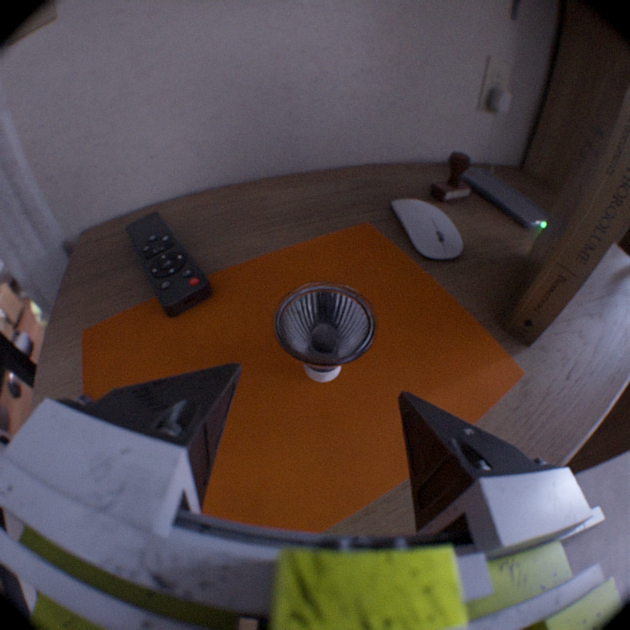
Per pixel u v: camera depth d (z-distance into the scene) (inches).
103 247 10.57
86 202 11.57
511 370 7.16
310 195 12.85
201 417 2.78
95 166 10.51
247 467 5.62
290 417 6.39
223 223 11.32
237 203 12.38
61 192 10.39
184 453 2.12
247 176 14.76
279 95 11.78
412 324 8.15
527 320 7.19
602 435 17.30
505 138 18.02
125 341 7.52
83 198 11.32
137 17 6.08
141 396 2.81
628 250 27.90
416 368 7.24
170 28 7.21
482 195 14.01
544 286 6.25
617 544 20.93
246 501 5.15
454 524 2.49
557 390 6.68
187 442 2.29
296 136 13.91
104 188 11.59
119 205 12.70
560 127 14.57
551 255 5.69
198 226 11.22
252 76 10.54
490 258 10.38
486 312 8.53
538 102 15.54
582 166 5.25
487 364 7.30
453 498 2.64
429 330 8.02
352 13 9.01
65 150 9.03
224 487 5.30
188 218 11.67
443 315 8.39
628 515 23.55
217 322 8.06
